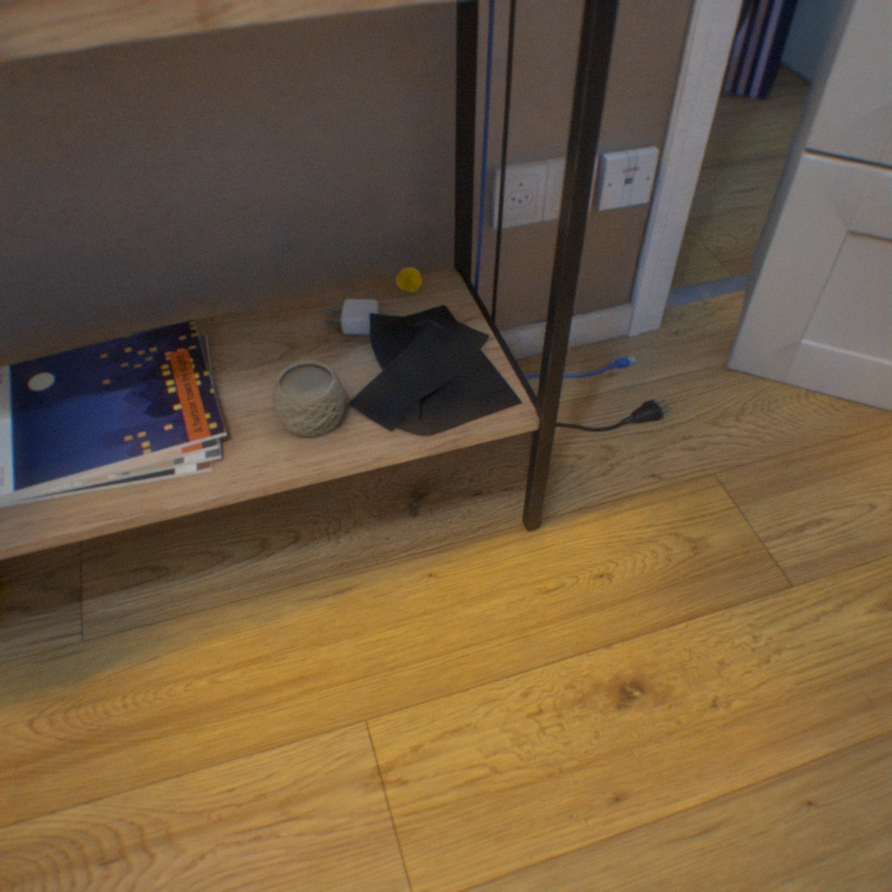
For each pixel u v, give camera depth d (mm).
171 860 779
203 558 1023
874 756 846
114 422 860
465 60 858
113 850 785
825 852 781
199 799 820
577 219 691
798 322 1148
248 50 819
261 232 980
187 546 1036
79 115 812
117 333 1020
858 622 956
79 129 822
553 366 823
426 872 773
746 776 833
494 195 1035
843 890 757
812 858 777
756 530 1050
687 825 801
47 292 947
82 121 817
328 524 1060
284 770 841
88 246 921
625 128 1033
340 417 873
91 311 985
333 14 507
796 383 1227
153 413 869
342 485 1105
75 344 979
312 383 850
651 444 1155
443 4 846
